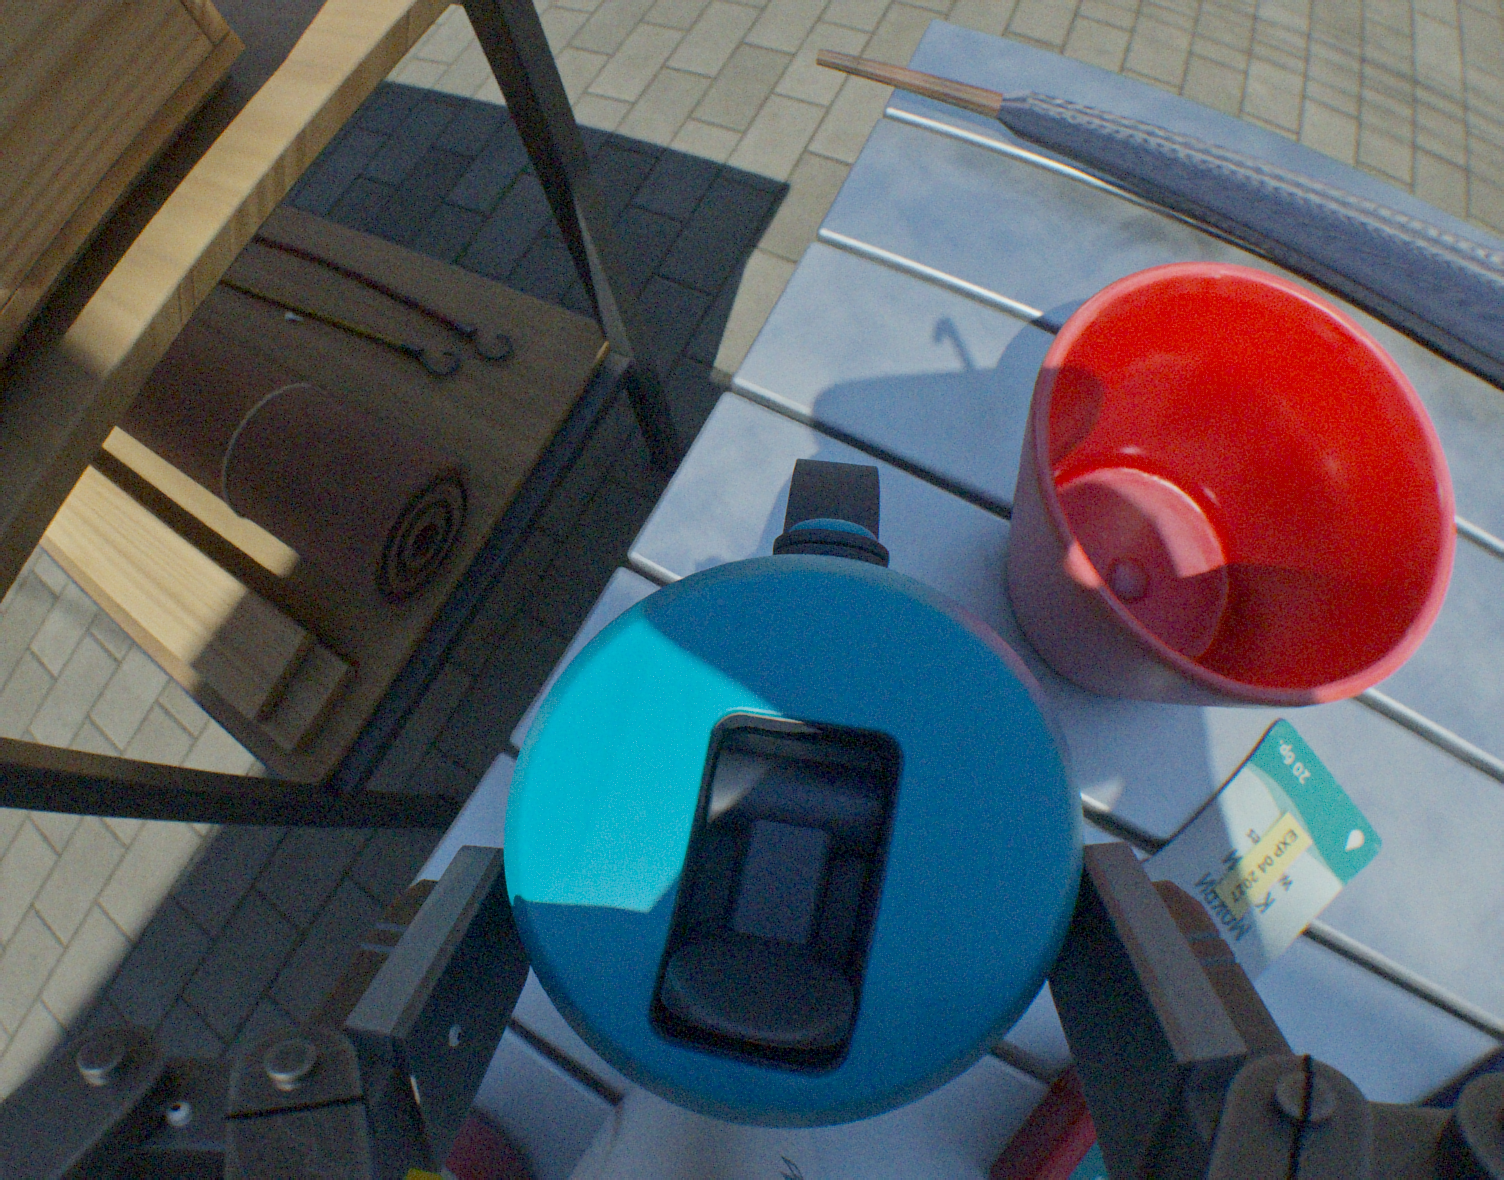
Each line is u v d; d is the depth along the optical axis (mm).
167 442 783
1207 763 197
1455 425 195
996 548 244
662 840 83
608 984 79
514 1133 222
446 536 733
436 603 743
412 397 834
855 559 104
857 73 310
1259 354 168
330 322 905
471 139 1377
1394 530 137
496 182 1319
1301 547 173
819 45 1226
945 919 71
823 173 1132
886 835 79
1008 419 257
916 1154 184
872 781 85
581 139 556
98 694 1194
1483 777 158
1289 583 176
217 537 849
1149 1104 51
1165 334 179
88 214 317
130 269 338
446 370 834
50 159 292
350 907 955
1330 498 162
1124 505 226
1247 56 968
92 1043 66
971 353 270
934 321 278
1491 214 744
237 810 578
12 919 1095
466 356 832
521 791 91
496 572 759
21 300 310
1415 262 189
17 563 317
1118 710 213
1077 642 176
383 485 660
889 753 86
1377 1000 150
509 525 765
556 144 535
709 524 279
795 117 1185
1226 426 192
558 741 91
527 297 836
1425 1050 137
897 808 77
